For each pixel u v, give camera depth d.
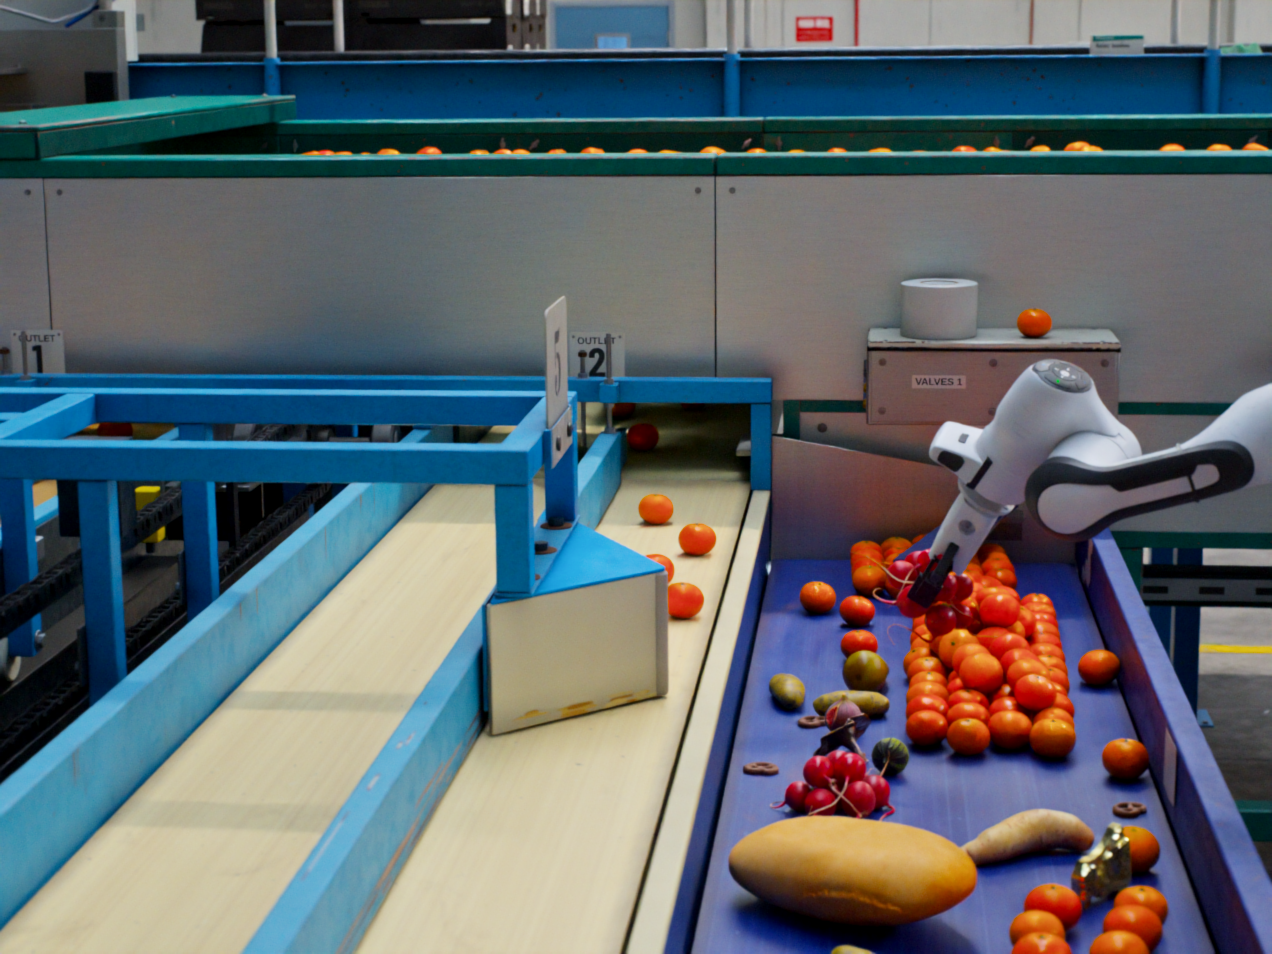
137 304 4.159
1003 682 3.086
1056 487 2.574
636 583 2.695
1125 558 4.051
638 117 6.040
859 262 4.004
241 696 2.772
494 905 2.101
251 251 4.118
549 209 4.045
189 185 4.107
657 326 4.064
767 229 4.011
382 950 2.001
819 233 4.002
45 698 2.699
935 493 3.981
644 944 2.015
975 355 3.844
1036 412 2.639
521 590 2.575
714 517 3.761
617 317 4.069
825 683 3.229
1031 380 2.641
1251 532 4.022
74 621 3.411
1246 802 4.156
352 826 2.020
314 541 3.205
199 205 4.112
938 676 3.109
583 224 4.044
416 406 2.944
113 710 2.375
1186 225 3.932
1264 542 4.020
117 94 5.799
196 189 4.107
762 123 5.631
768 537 3.997
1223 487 2.512
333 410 2.957
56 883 2.167
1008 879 2.480
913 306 3.860
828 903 2.305
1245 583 4.122
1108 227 3.947
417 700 2.399
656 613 2.720
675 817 2.340
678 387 3.973
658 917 2.076
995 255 3.977
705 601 3.210
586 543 2.852
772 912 2.394
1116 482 2.549
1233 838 2.283
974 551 2.758
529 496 2.562
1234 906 2.176
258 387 4.055
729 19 5.933
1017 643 3.106
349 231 4.092
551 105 6.059
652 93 6.024
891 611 3.624
